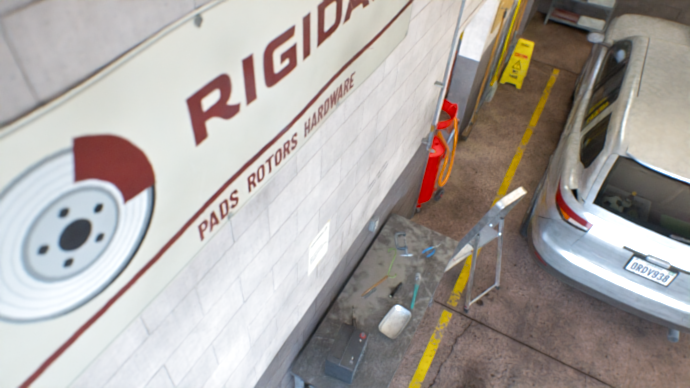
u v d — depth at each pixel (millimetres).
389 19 2173
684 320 3734
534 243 4217
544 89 6879
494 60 6077
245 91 1374
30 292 971
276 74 1481
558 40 7890
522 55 6638
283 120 1637
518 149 5934
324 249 2699
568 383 3954
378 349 3101
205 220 1460
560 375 3996
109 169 1023
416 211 5066
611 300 3954
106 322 1227
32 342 1031
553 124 6332
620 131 3760
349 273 3504
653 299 3735
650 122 3797
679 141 3653
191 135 1236
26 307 977
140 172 1114
